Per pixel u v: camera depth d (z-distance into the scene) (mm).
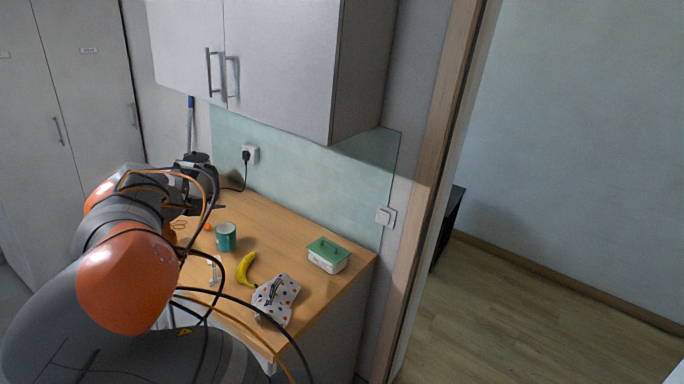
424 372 2065
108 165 2257
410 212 1363
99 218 590
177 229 1535
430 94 1175
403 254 1450
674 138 2178
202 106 1905
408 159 1304
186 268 1340
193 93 1372
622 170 2381
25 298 2229
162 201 797
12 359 412
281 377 683
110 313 422
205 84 1311
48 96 1881
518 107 2613
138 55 2094
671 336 2506
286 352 1133
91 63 1988
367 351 1807
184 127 2072
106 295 421
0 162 1815
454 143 1271
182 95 1976
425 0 1084
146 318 451
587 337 2415
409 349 2189
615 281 2634
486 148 2847
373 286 1627
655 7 2034
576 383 2105
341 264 1393
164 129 2206
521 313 2543
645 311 2578
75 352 417
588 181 2516
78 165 2115
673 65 2072
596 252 2641
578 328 2476
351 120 1141
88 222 591
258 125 1693
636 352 2351
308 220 1695
